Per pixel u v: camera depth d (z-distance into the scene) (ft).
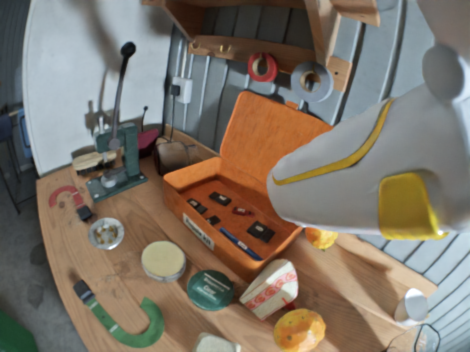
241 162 1.812
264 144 1.662
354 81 1.197
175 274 1.076
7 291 1.380
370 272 1.357
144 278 1.057
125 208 1.493
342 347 0.817
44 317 1.686
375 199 0.198
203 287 1.083
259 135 1.682
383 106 0.178
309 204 0.357
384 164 0.174
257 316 0.978
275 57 1.444
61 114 1.486
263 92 1.689
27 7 1.646
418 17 0.670
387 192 0.175
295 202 0.412
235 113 1.807
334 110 1.370
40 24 0.733
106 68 1.690
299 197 0.388
